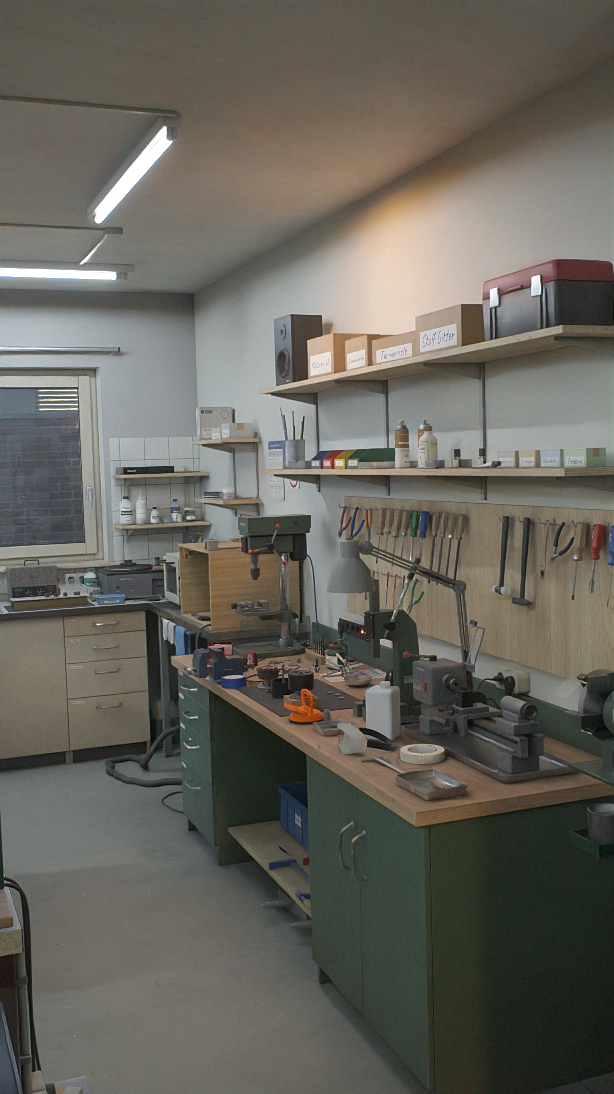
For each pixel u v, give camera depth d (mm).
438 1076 2756
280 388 4707
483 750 3197
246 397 5942
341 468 4216
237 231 4990
